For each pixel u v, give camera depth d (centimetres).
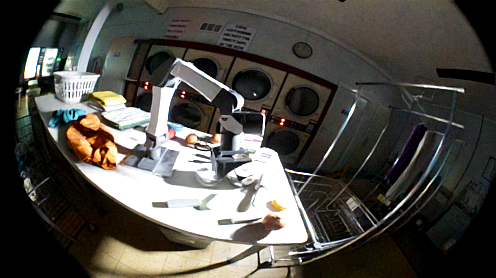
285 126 228.6
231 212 36.1
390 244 57.1
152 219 22.6
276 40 184.4
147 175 36.8
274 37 182.6
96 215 34.0
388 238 70.0
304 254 68.9
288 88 208.9
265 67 197.2
